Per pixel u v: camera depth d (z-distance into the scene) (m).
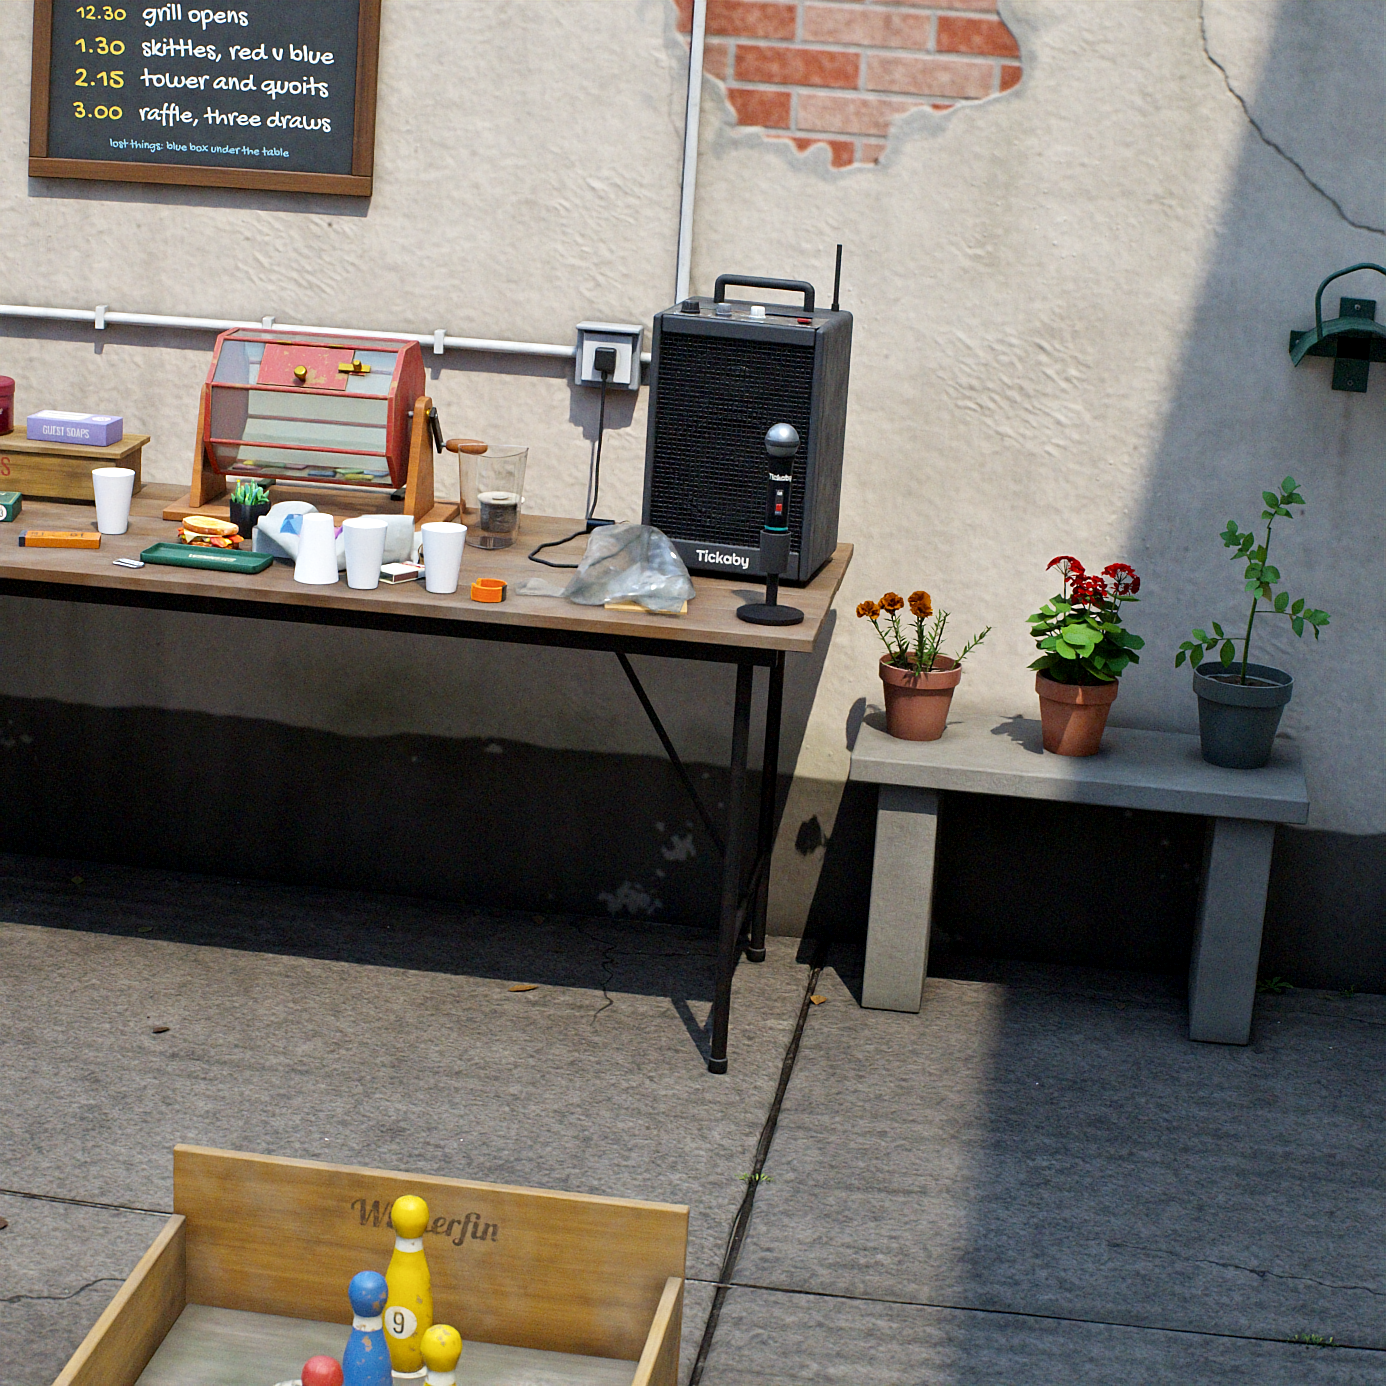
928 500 5.356
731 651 4.728
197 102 5.344
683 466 4.973
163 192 5.406
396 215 5.359
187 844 5.717
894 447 5.341
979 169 5.197
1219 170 5.139
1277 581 5.304
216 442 5.132
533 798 5.598
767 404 4.900
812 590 4.962
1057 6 5.107
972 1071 5.005
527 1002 5.194
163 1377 3.740
